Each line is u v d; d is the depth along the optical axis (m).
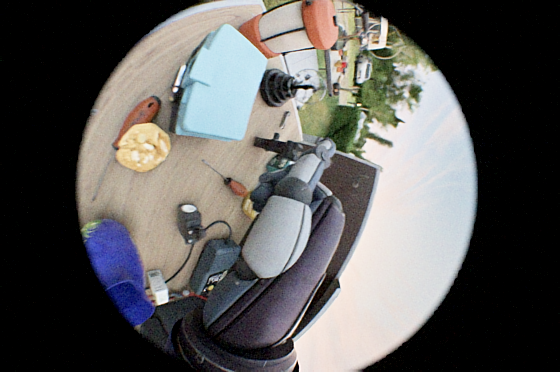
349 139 2.876
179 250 0.175
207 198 0.206
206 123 0.080
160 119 0.089
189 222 0.136
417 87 7.260
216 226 0.252
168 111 0.093
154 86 0.062
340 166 0.359
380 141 34.461
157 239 0.130
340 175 0.348
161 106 0.082
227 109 0.089
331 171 0.364
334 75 0.552
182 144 0.130
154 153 0.091
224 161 0.209
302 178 0.051
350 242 0.265
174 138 0.116
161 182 0.121
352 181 0.327
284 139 0.353
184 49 0.059
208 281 0.210
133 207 0.089
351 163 0.349
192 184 0.168
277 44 0.096
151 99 0.060
